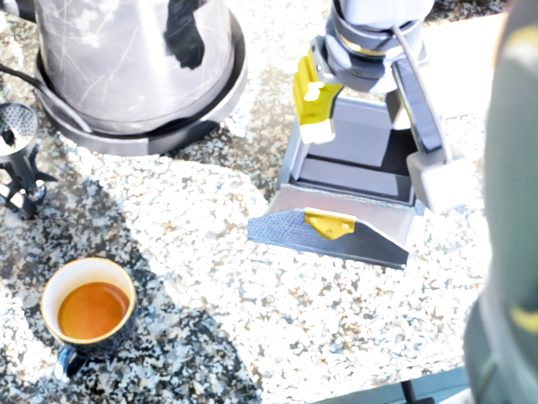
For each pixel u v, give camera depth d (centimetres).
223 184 74.3
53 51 68.7
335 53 46.7
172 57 68.6
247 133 76.5
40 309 69.2
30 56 79.8
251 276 70.8
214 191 74.0
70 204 73.2
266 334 68.8
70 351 62.6
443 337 69.0
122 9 63.2
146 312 69.3
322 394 68.7
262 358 68.0
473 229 73.1
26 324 68.6
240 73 76.4
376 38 43.8
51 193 73.6
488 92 12.1
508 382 14.1
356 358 68.1
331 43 46.8
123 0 62.6
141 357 67.7
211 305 69.7
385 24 43.2
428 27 74.8
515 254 11.1
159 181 74.3
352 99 74.0
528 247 10.6
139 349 68.0
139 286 70.2
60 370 62.3
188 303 69.7
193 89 72.5
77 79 69.6
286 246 60.8
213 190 74.0
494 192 11.7
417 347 68.6
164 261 71.2
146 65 68.1
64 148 75.6
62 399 66.2
